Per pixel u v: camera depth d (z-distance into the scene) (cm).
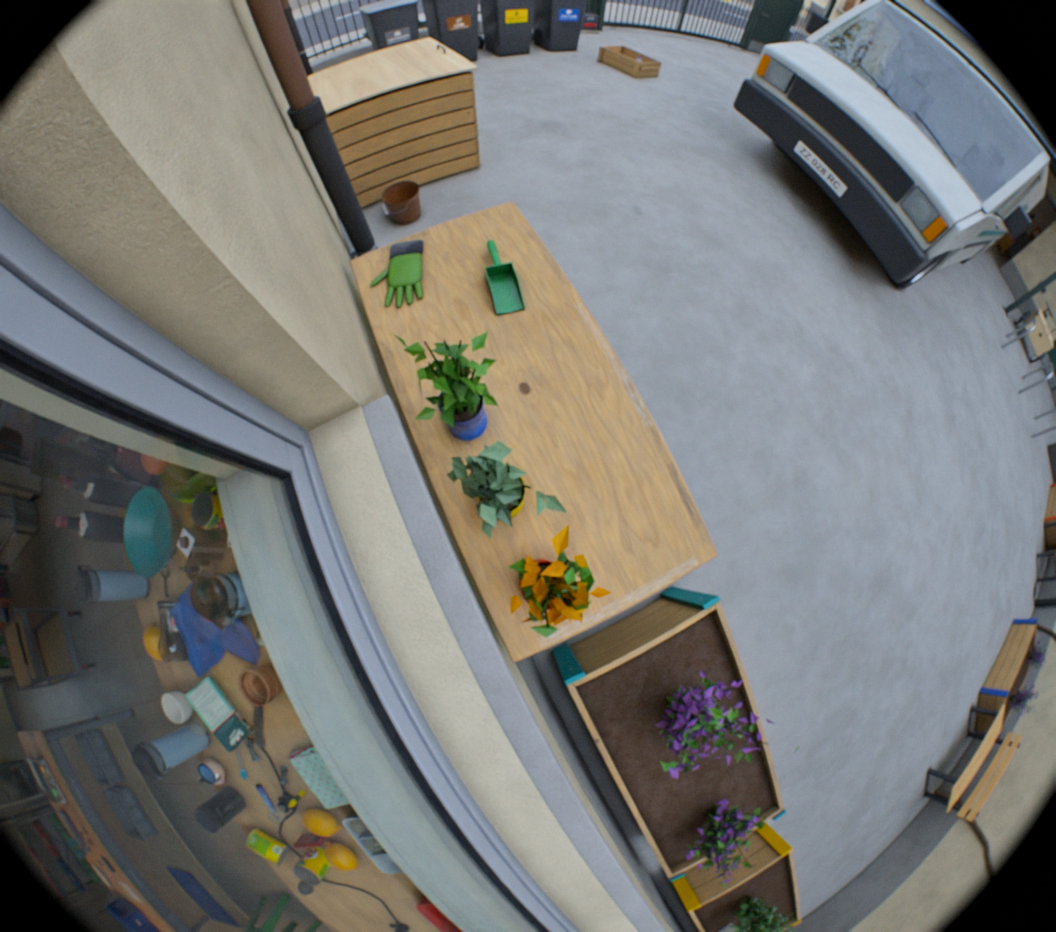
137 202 13.9
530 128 222.9
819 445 174.2
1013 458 174.6
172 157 15.7
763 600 158.9
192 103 17.6
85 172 8.2
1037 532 155.3
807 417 177.3
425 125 162.7
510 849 46.2
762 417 176.9
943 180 83.3
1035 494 165.4
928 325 198.1
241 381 40.0
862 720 140.5
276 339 37.4
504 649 97.0
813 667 150.5
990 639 139.1
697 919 84.4
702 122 235.3
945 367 190.0
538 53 263.4
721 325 187.2
